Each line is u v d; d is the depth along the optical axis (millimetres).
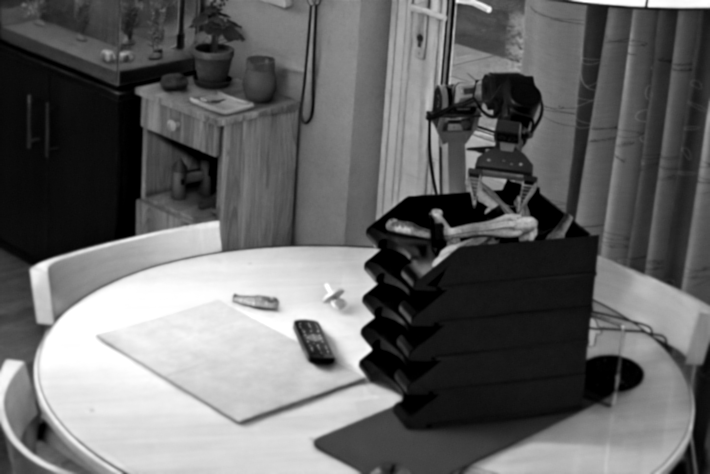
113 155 4941
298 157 4938
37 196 5239
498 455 2887
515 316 2944
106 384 3033
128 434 2859
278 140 4849
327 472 2790
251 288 3505
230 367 3119
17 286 5223
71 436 2833
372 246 4952
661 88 3803
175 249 3691
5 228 5390
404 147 4849
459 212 3151
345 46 4748
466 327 2923
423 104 4778
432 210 3077
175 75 4882
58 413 2908
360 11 4693
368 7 4713
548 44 4127
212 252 3692
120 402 2970
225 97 4825
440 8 4701
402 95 4808
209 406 2986
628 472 2852
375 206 4922
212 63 4900
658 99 3806
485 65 8041
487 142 4639
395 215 3109
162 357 3135
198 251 3695
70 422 2881
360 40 4719
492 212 3006
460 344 2927
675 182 3819
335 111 4810
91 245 5079
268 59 4868
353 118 4769
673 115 3773
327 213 4888
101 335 3203
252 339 3243
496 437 2931
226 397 3001
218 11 5089
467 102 3328
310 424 2951
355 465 2801
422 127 4792
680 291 3577
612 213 3956
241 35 4942
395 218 3110
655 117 3813
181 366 3106
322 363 3140
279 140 4852
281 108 4818
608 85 3945
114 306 3363
